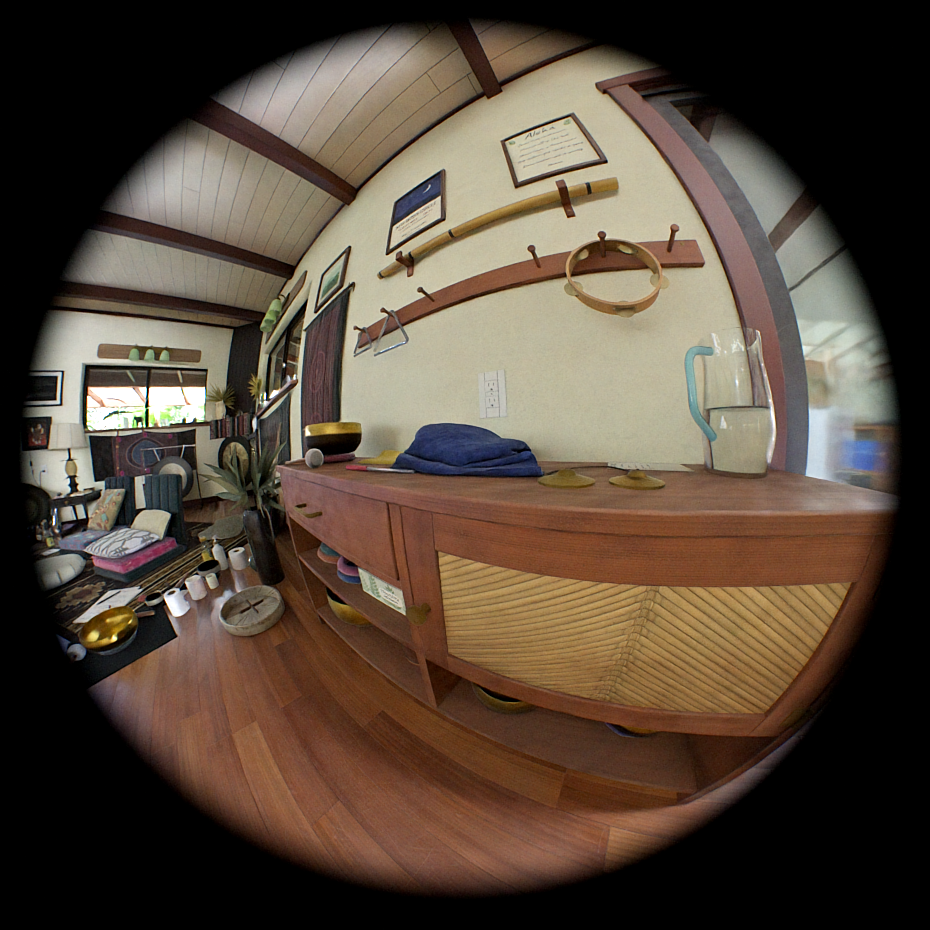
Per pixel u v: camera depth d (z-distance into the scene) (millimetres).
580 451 439
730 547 91
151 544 575
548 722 260
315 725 252
